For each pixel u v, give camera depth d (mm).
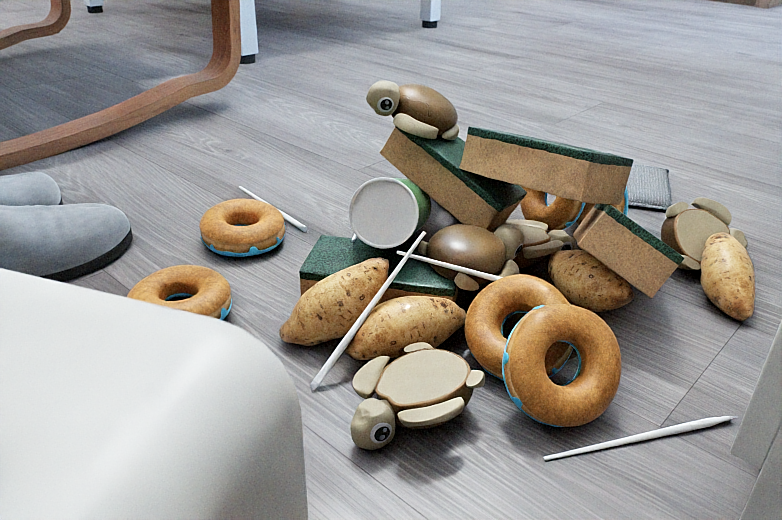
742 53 1649
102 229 699
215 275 631
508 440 501
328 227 796
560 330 505
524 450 493
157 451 189
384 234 613
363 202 612
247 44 1440
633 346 605
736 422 523
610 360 506
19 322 234
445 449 492
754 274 653
